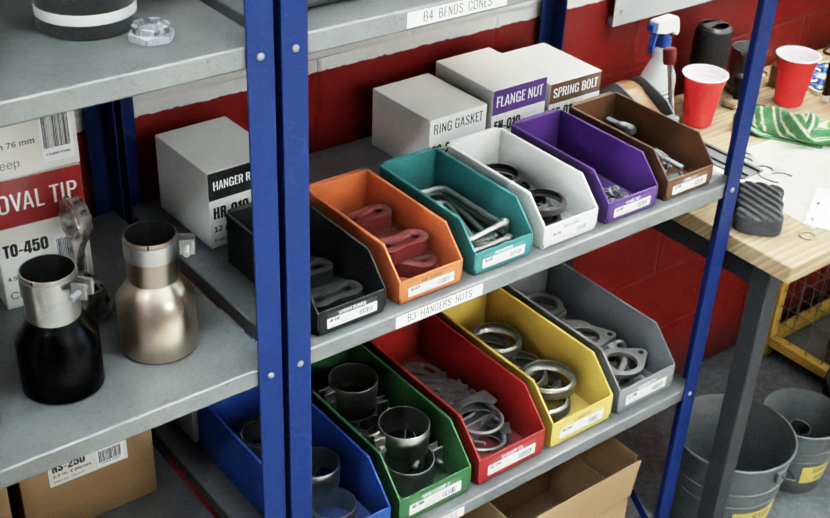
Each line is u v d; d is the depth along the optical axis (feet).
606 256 9.275
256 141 4.558
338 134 7.014
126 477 6.417
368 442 6.420
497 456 6.712
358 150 6.944
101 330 5.338
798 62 8.488
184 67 4.228
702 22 8.425
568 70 7.163
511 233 6.092
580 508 7.747
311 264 5.705
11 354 5.163
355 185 6.147
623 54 8.288
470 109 6.645
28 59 4.168
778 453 9.007
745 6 8.907
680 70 8.773
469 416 7.071
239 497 6.580
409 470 6.787
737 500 8.608
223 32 4.455
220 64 4.315
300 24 4.436
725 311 10.832
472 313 7.901
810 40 9.660
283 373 5.296
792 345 10.893
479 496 6.672
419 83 6.910
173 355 5.132
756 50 6.329
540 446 6.942
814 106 8.780
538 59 7.290
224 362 5.175
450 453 6.717
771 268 6.961
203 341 5.299
